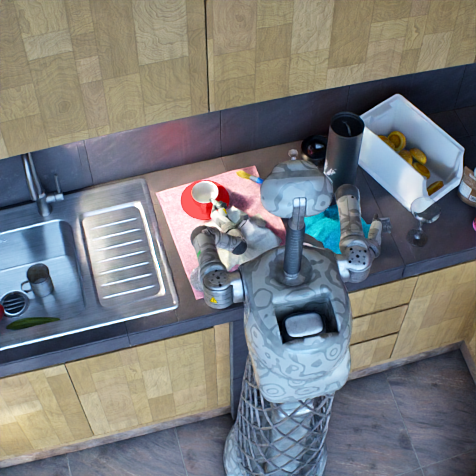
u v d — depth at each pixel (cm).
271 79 214.9
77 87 197.8
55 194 269.3
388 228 251.9
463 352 343.1
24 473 315.3
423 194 263.5
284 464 267.1
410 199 272.9
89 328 250.3
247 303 211.7
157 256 264.8
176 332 256.7
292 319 207.5
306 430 258.4
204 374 293.8
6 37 178.5
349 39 210.2
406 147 289.8
